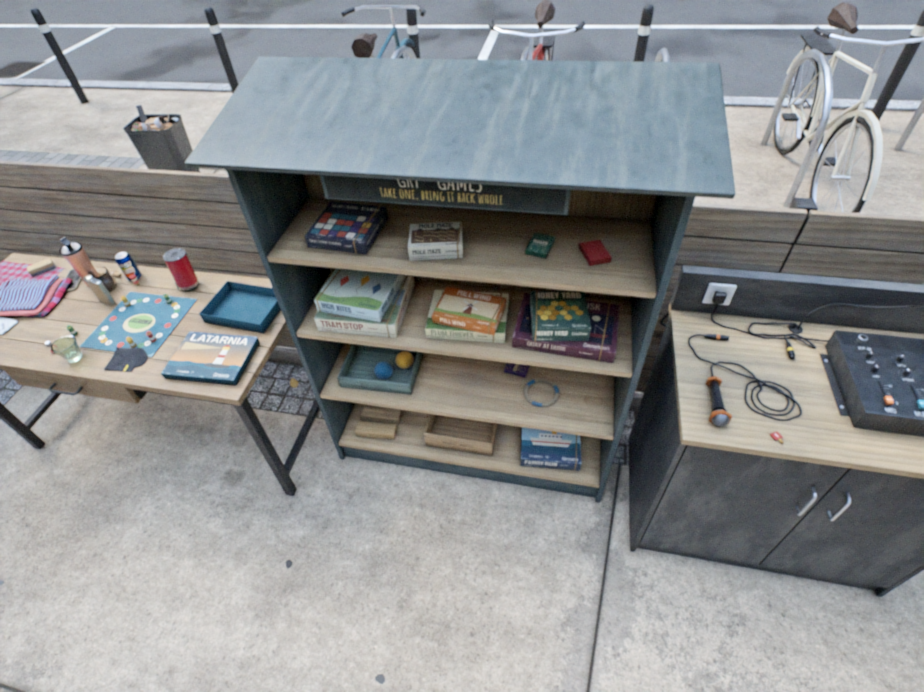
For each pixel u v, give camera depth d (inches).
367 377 86.68
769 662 73.23
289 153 53.17
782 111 183.79
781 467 61.03
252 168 52.81
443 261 62.46
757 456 60.52
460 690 73.21
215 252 96.93
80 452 104.26
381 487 95.06
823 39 148.14
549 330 66.78
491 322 68.97
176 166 167.11
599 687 72.46
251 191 60.63
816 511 65.79
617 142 49.18
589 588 81.25
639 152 48.13
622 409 71.60
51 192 94.88
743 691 71.15
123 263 87.58
